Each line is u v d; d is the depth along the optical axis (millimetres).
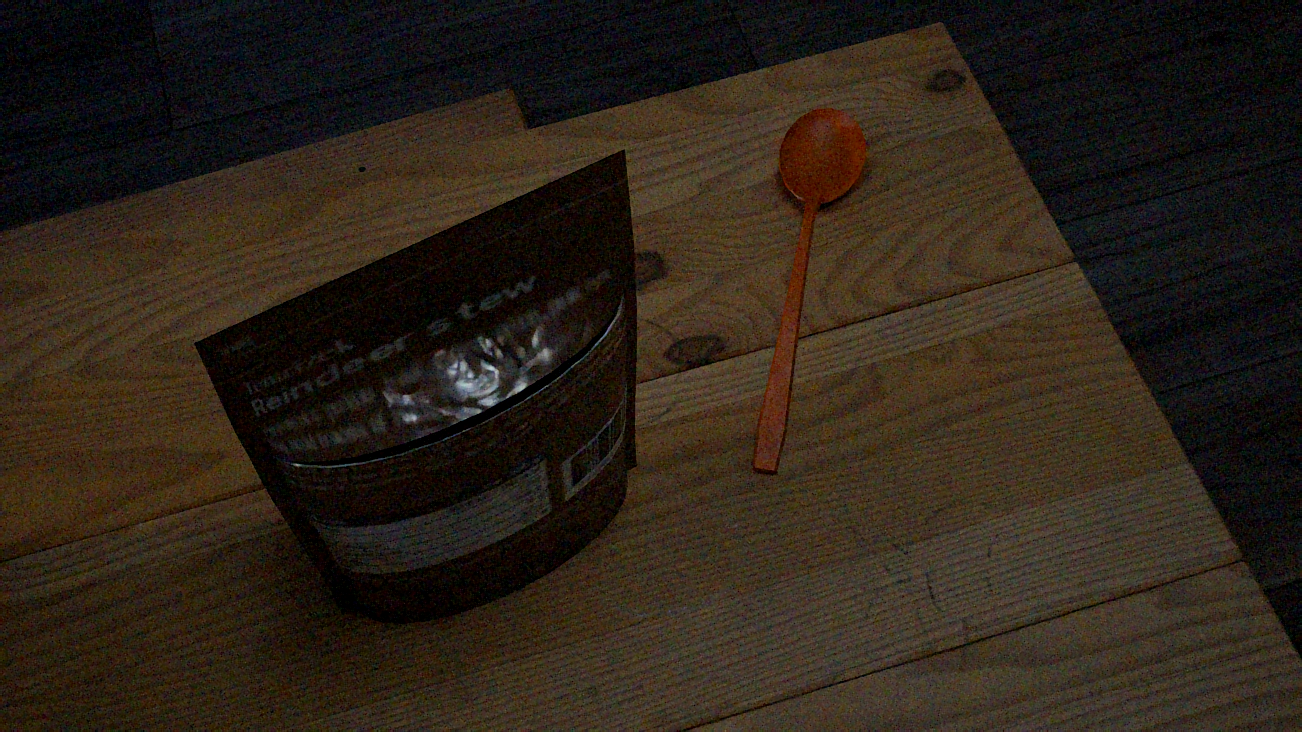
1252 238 1698
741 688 669
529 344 603
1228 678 660
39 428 756
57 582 713
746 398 744
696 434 735
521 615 692
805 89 841
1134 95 1810
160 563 715
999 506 707
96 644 696
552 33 1909
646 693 671
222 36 1937
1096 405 731
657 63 1875
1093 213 1726
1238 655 665
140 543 721
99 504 733
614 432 667
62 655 694
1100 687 661
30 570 717
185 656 691
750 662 675
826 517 709
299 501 614
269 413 581
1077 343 749
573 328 608
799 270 762
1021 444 723
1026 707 658
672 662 677
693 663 676
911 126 824
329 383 585
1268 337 1632
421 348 594
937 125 823
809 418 736
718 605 690
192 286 795
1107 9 1881
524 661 681
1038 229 785
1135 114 1795
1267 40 1842
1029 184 800
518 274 593
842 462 723
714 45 1885
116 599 707
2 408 763
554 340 606
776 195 805
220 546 718
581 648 683
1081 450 720
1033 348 749
